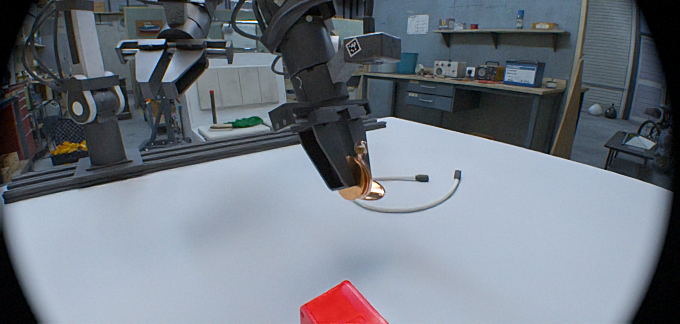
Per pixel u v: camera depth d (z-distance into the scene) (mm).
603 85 6247
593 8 6018
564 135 2331
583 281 301
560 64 2274
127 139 3861
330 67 300
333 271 331
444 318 267
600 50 6131
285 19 266
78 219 411
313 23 303
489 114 2877
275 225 419
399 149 764
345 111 327
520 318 262
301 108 281
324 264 342
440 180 577
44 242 348
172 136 3210
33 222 390
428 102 2756
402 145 798
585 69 6493
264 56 2297
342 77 305
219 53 392
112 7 7767
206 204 473
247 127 1919
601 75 6237
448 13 2994
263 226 416
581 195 511
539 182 569
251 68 2214
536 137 2556
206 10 426
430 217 444
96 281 295
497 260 346
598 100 6406
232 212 451
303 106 278
